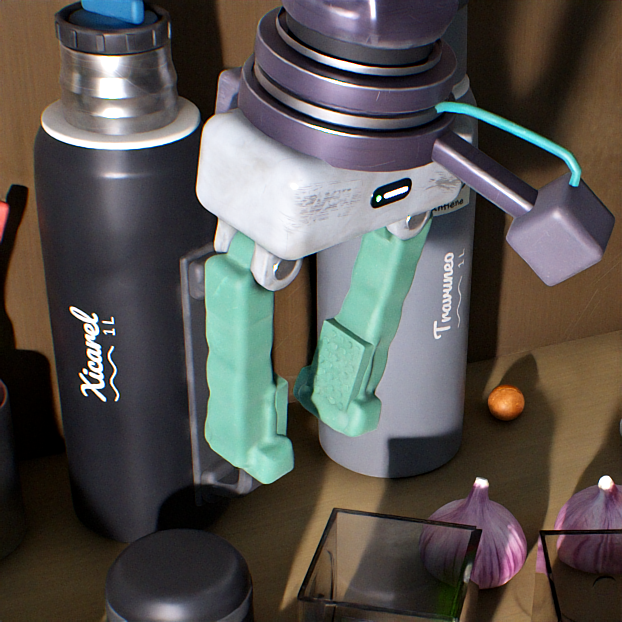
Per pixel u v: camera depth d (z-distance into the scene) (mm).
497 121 465
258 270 481
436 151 474
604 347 1108
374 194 481
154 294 780
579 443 996
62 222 761
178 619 729
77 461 850
